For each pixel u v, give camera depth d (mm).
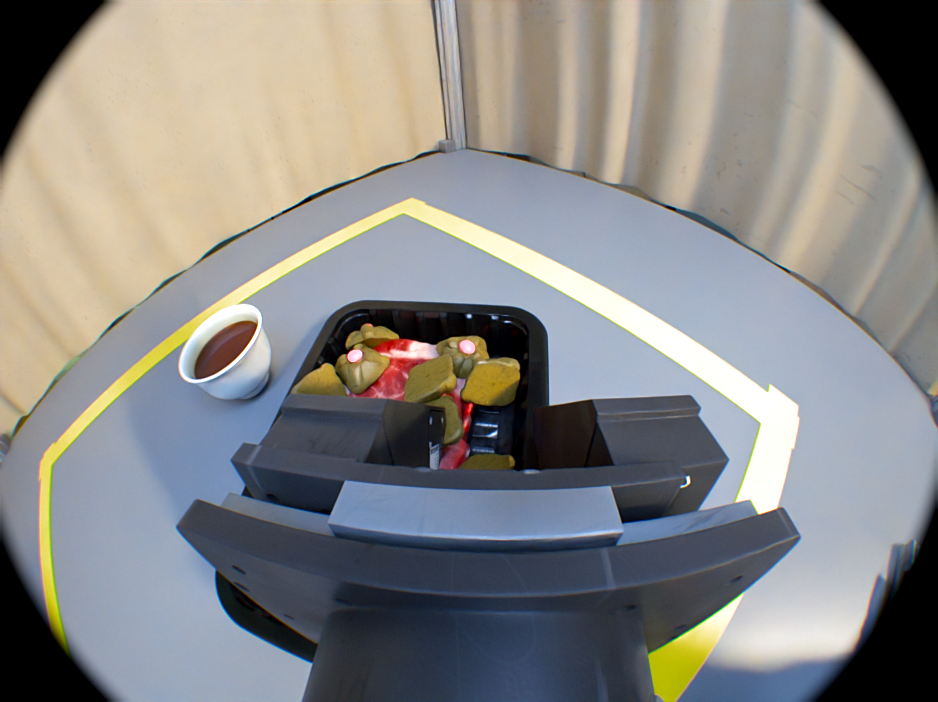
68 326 275
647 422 58
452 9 416
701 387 213
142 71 197
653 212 413
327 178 553
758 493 150
